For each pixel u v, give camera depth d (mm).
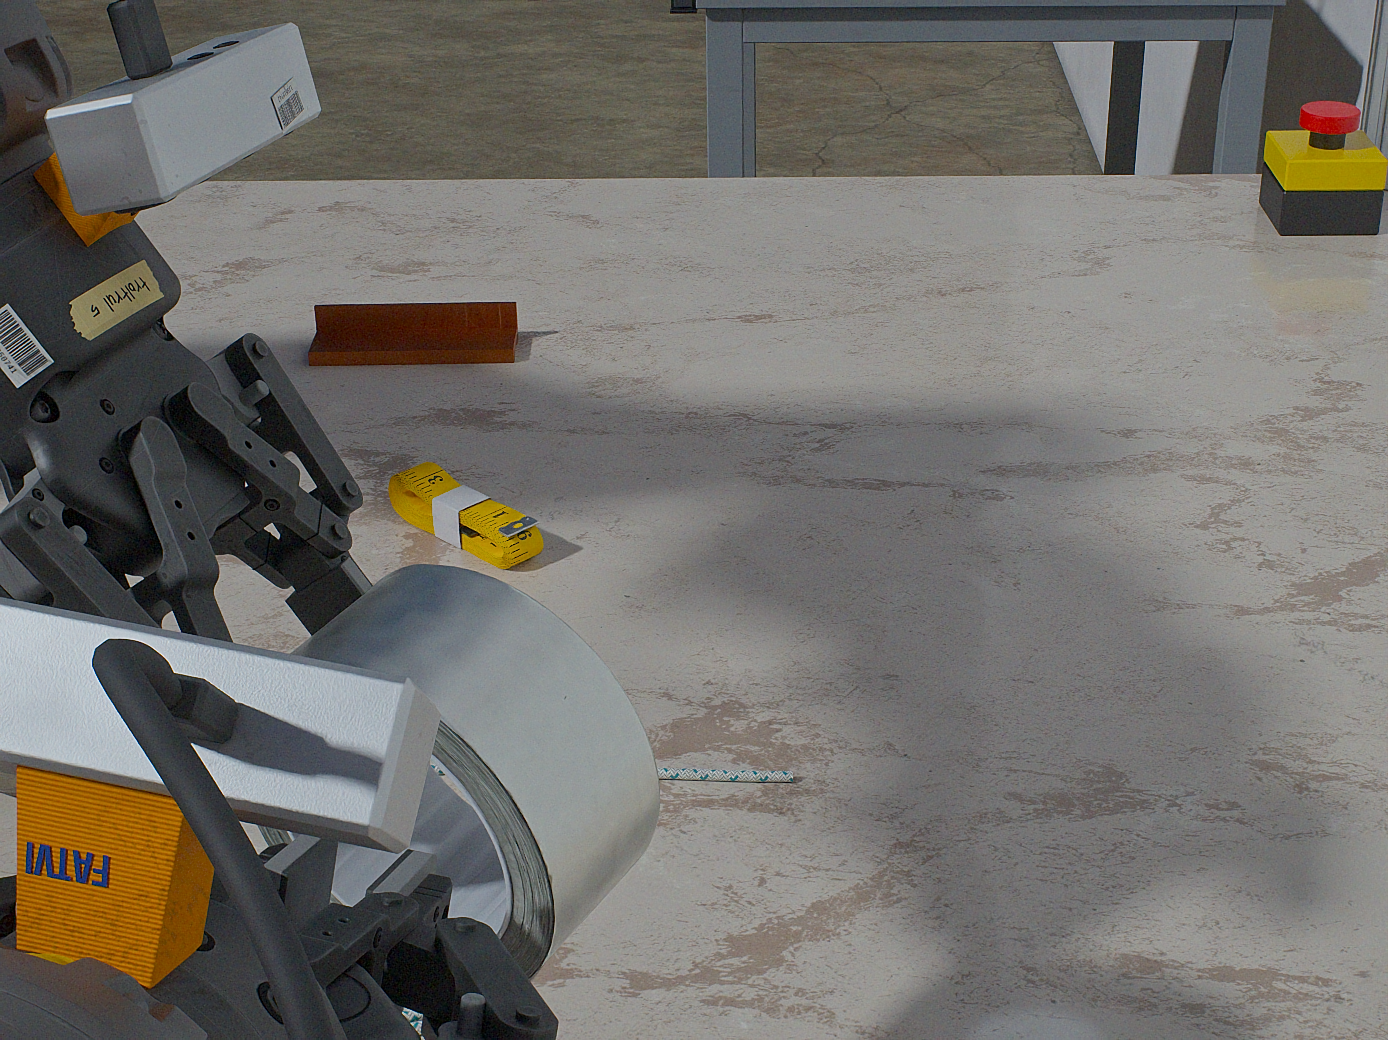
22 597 509
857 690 953
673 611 1018
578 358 1291
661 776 891
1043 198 1538
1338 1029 750
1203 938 796
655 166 4489
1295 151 1453
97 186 484
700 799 880
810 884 828
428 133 4719
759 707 942
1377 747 906
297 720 327
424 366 1284
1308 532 1079
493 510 1066
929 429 1194
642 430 1199
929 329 1324
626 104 4893
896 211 1518
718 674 967
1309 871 831
